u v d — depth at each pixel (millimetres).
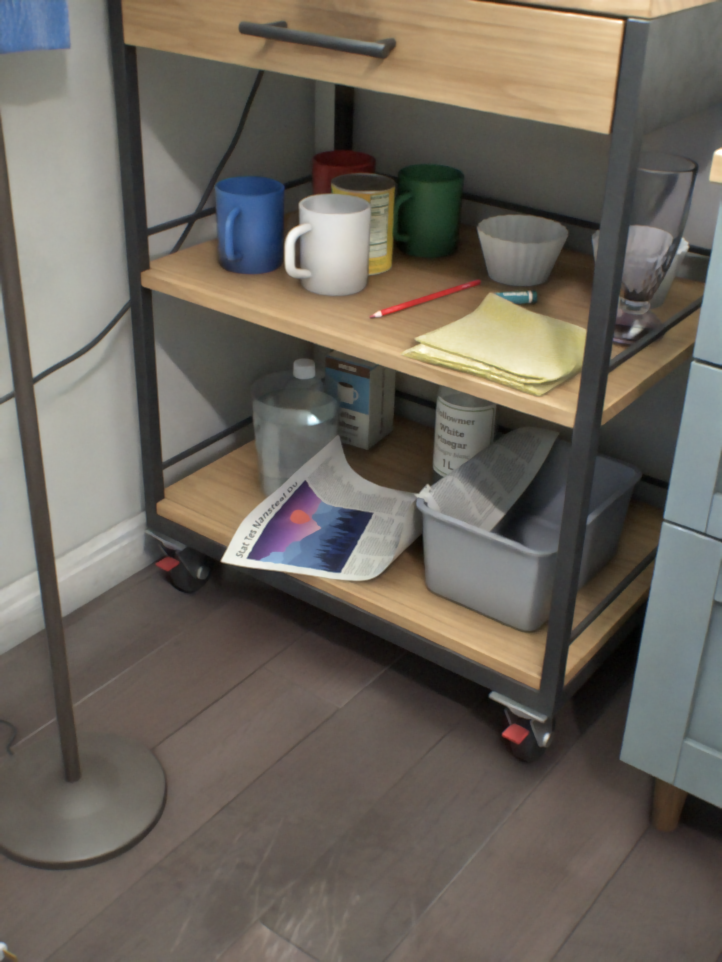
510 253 1388
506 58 1028
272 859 1256
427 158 1633
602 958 1161
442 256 1498
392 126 1647
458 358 1206
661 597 1127
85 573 1618
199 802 1324
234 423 1798
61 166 1378
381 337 1273
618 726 1451
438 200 1455
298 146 1711
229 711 1455
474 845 1281
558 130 1501
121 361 1560
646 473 1620
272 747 1403
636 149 1000
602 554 1449
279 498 1531
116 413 1584
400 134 1644
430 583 1414
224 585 1684
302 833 1289
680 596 1114
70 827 1261
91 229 1446
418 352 1220
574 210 1531
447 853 1270
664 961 1160
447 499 1402
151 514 1596
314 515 1565
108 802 1290
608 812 1328
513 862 1262
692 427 1037
